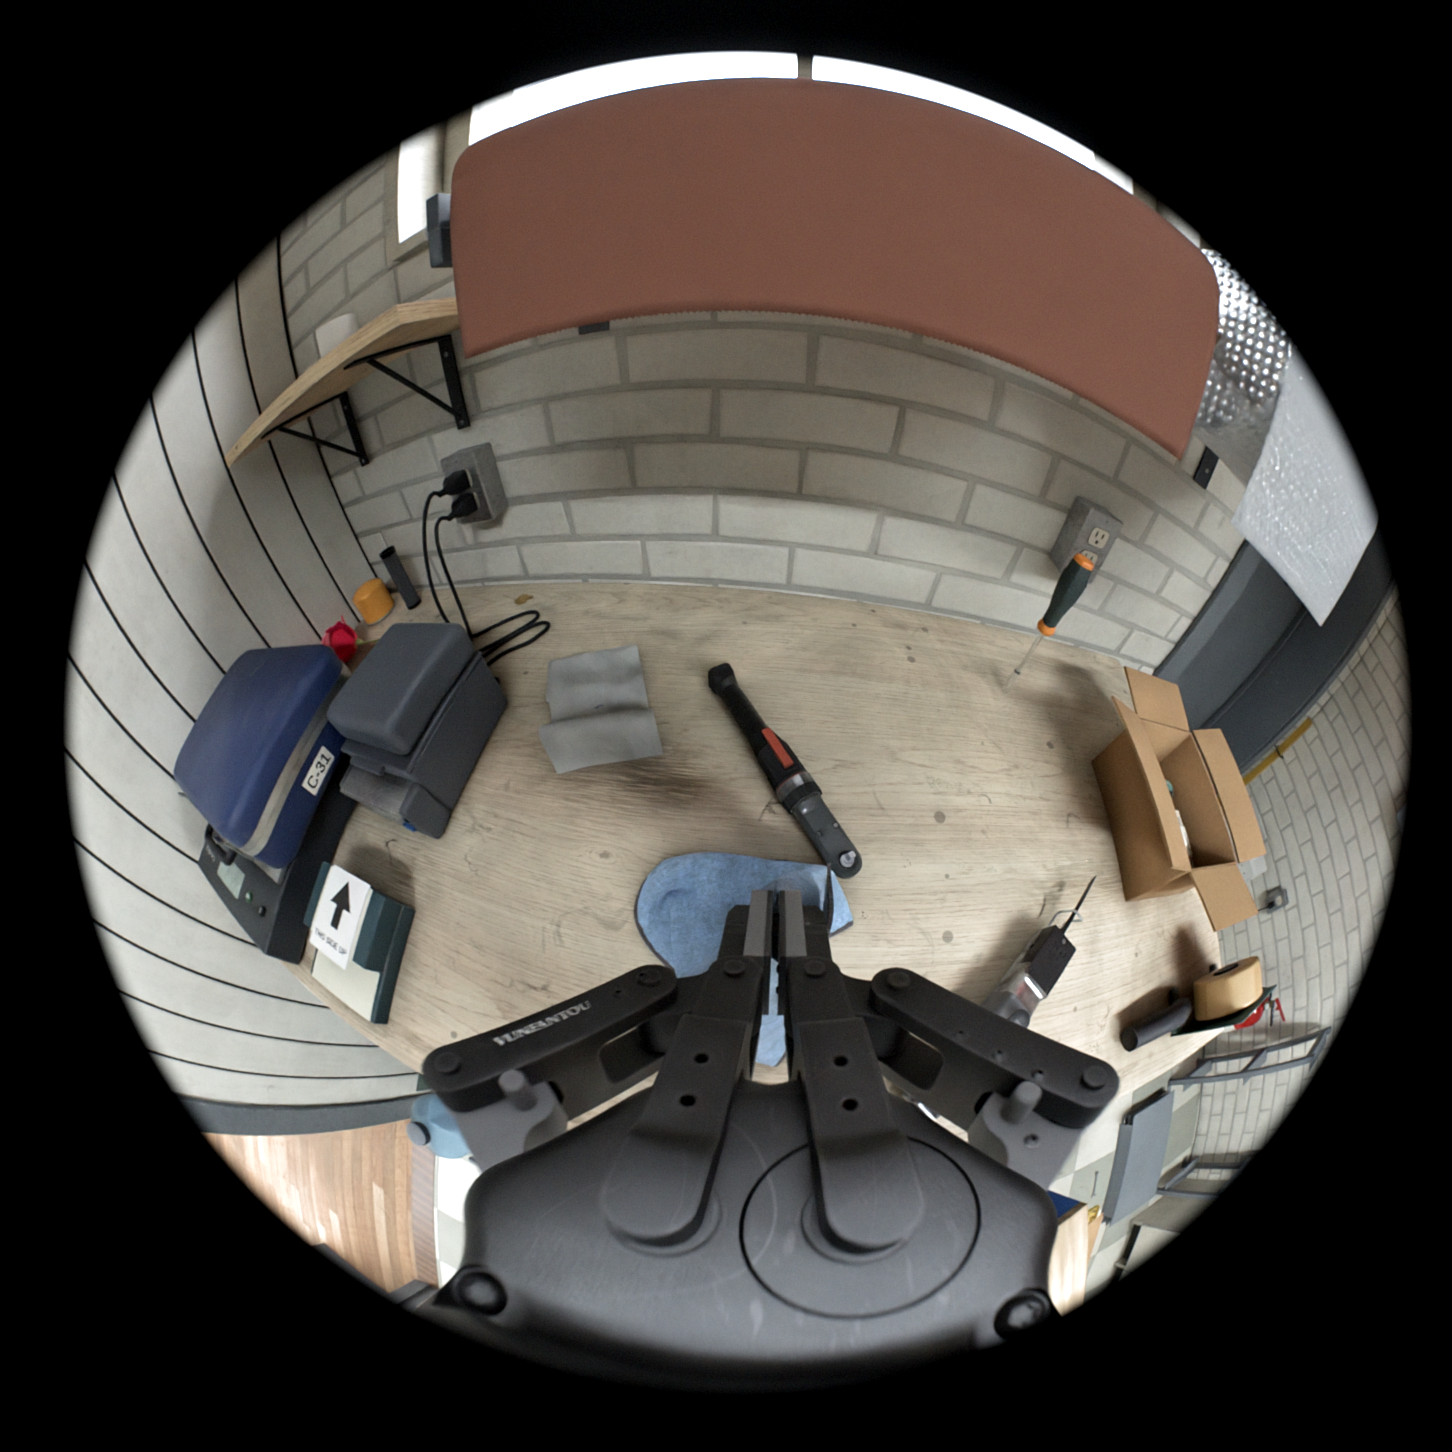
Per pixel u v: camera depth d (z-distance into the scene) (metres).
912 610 0.575
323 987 0.212
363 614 0.539
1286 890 0.423
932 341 0.274
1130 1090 0.157
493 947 0.281
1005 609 0.549
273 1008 0.267
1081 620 0.523
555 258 0.092
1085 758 0.413
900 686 0.476
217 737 0.197
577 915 0.308
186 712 0.199
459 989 0.252
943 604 0.567
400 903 0.269
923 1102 0.055
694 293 0.116
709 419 0.396
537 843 0.346
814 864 0.327
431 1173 0.450
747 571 0.576
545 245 0.084
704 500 0.490
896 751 0.418
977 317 0.102
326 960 0.216
